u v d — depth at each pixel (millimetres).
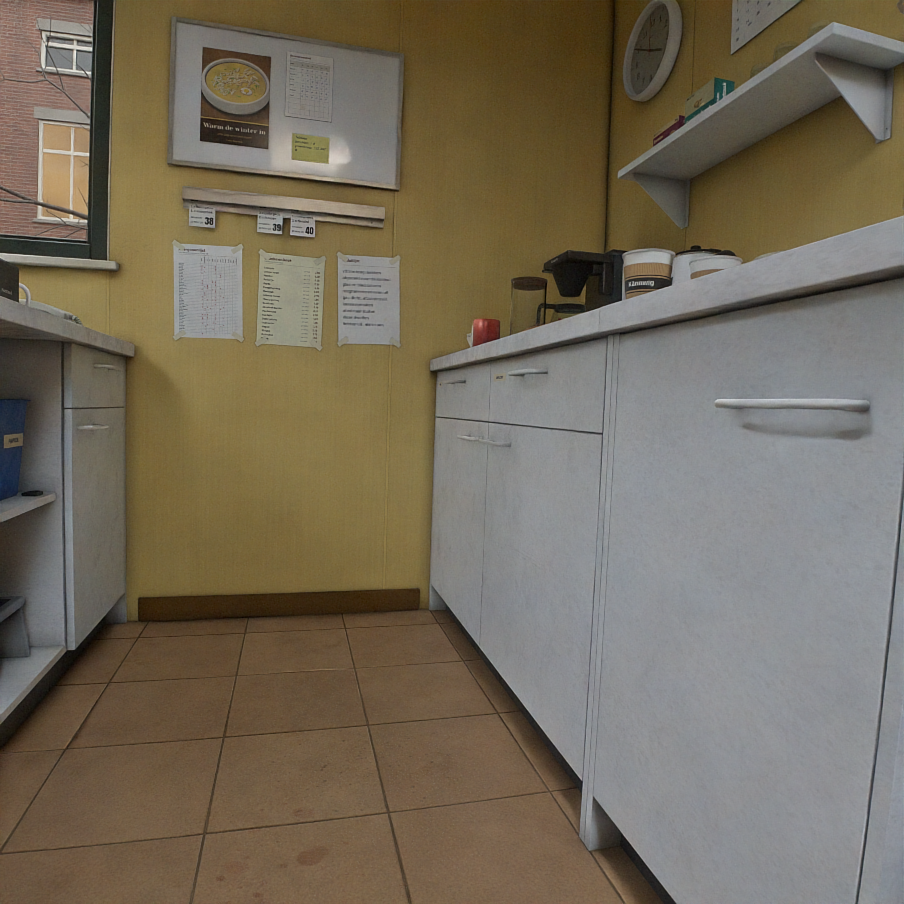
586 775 1027
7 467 1308
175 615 2006
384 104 2049
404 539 2193
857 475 539
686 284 747
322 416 2090
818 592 578
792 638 607
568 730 1096
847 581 547
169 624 1971
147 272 1919
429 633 1991
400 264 2116
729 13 1630
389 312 2117
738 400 634
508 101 2168
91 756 1219
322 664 1720
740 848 666
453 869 960
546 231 2240
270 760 1241
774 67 1208
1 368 1398
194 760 1227
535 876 951
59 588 1464
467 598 1742
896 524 502
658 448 844
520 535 1348
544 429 1230
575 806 1129
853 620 539
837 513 559
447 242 2152
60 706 1412
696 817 742
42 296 1849
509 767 1251
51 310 1602
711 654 726
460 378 1859
